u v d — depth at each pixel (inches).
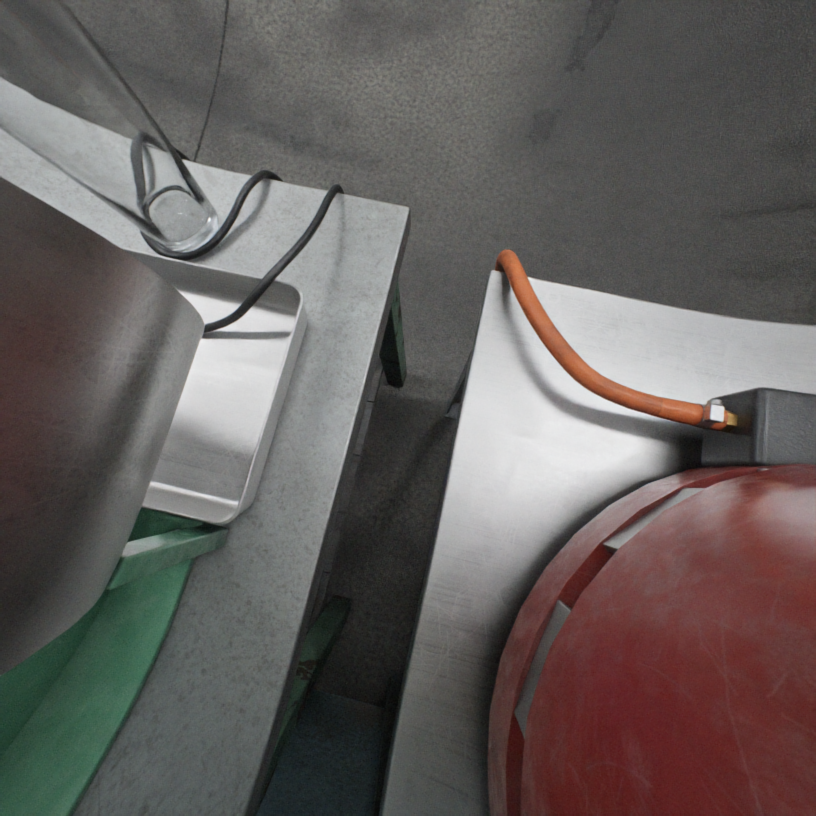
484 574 13.53
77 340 5.85
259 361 14.97
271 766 17.46
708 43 46.69
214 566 13.64
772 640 5.82
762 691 5.56
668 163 44.50
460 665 13.00
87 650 12.98
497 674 11.84
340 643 35.31
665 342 15.10
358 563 36.60
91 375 6.11
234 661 13.08
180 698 12.95
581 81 46.61
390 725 30.60
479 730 12.68
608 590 8.80
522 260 42.42
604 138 45.24
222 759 12.68
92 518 6.86
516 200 43.83
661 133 45.18
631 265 42.22
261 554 13.71
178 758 12.73
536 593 11.89
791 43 46.12
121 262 6.23
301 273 15.75
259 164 44.93
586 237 42.90
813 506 7.61
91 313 5.95
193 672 13.06
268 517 13.95
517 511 13.93
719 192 43.69
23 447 5.61
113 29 47.39
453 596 13.41
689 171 44.25
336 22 48.28
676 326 15.22
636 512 11.06
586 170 44.50
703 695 5.91
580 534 12.29
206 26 47.90
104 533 7.30
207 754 12.71
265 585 13.51
